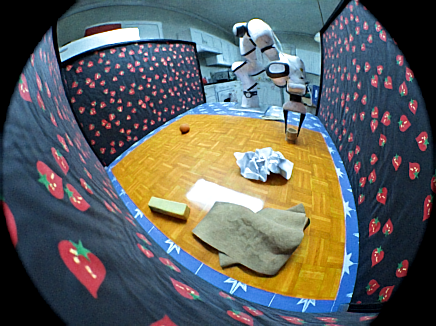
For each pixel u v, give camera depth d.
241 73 0.666
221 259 0.178
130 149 0.648
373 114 0.102
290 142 0.438
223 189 0.321
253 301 0.111
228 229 0.205
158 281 0.068
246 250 0.173
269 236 0.164
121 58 0.348
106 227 0.082
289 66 0.289
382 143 0.083
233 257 0.174
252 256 0.163
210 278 0.160
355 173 0.209
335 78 0.294
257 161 0.336
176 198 0.317
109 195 0.207
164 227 0.252
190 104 1.067
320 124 0.583
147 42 0.414
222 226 0.211
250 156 0.361
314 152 0.377
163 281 0.074
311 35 1.097
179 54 0.693
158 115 0.807
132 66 0.445
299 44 1.582
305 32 1.105
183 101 0.977
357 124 0.197
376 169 0.108
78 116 0.286
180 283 0.092
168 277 0.090
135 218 0.276
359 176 0.184
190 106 1.077
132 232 0.150
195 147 0.504
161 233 0.242
